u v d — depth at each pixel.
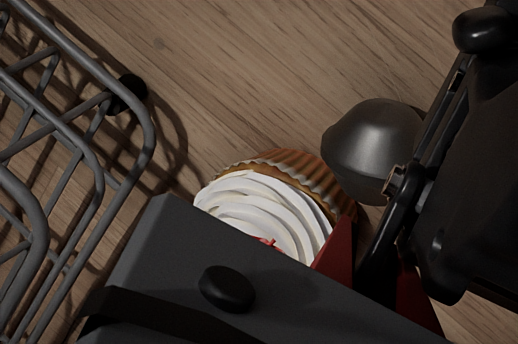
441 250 0.152
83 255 0.501
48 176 0.525
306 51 0.428
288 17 0.425
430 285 0.153
